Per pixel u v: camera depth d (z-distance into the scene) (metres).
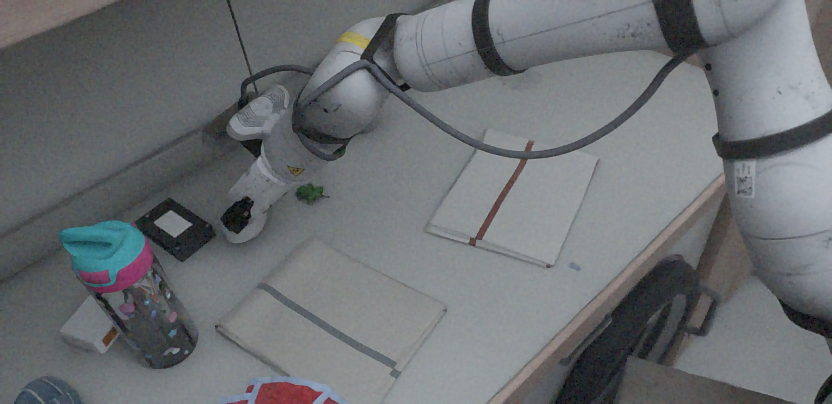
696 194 0.886
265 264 0.863
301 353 0.751
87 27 0.810
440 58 0.523
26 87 0.795
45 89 0.812
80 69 0.829
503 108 1.060
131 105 0.902
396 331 0.761
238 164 1.017
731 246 1.359
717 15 0.395
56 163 0.869
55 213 0.887
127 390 0.745
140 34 0.861
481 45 0.496
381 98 0.588
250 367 0.752
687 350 1.706
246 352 0.767
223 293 0.834
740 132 0.472
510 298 0.790
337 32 1.096
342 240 0.882
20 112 0.805
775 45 0.452
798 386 1.608
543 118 1.033
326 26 1.073
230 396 0.721
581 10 0.439
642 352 1.337
